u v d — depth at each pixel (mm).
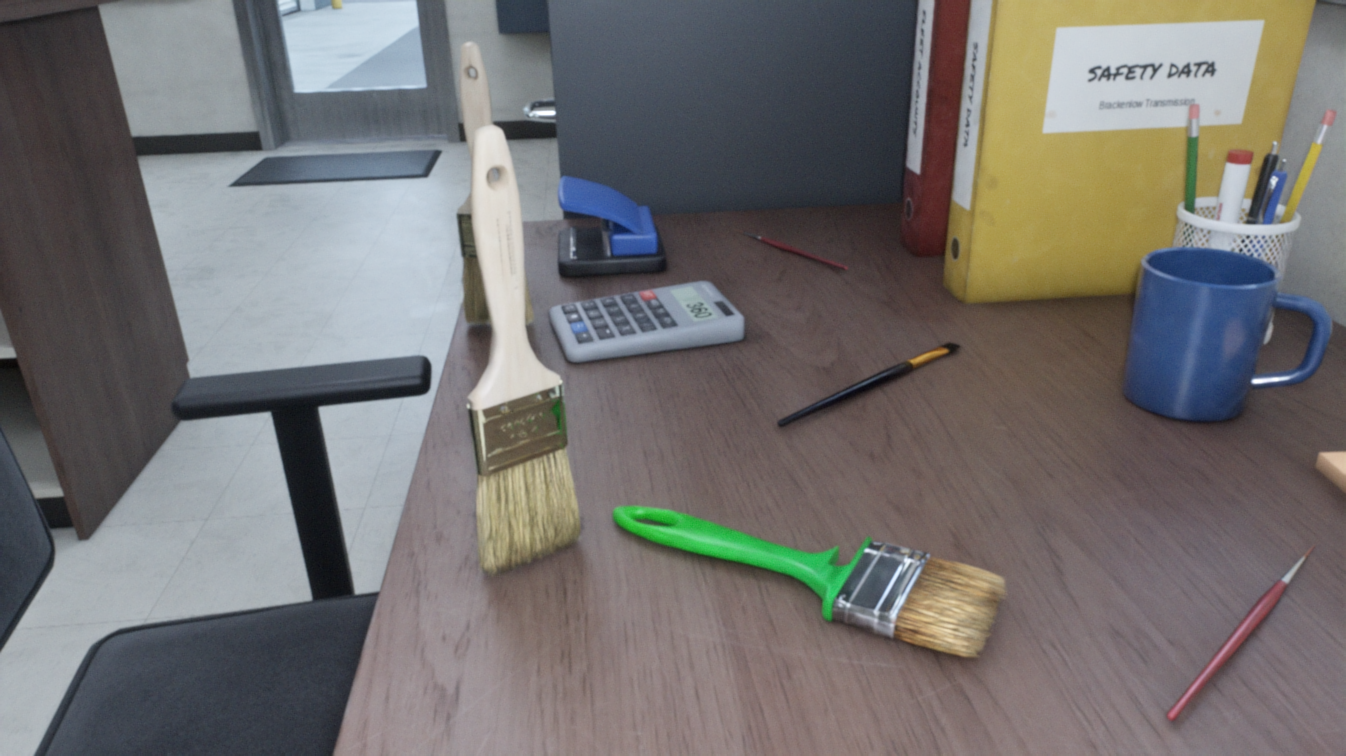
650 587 498
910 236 972
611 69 1075
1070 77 774
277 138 5173
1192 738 399
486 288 451
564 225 1095
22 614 788
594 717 417
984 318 816
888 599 461
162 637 903
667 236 1048
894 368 711
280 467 2101
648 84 1086
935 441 628
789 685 432
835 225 1070
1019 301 849
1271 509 548
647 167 1125
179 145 5069
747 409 675
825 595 469
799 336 790
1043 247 833
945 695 424
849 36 1085
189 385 899
